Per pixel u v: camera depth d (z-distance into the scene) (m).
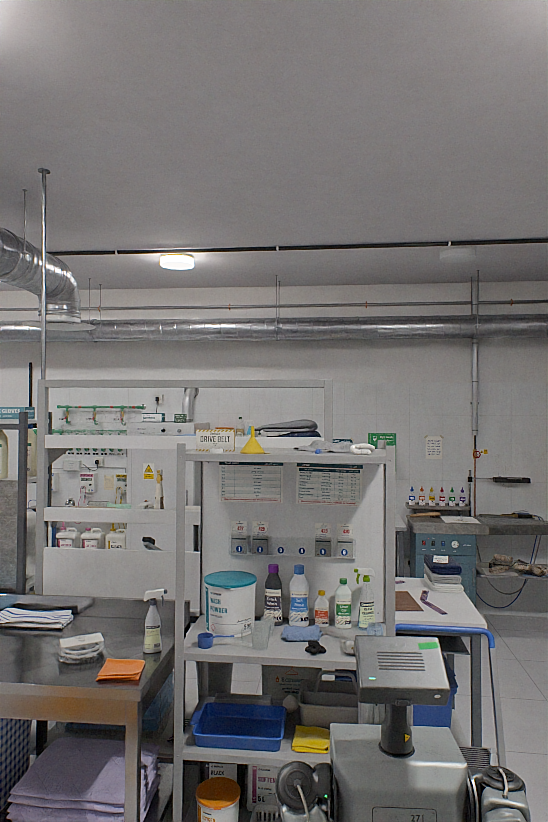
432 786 1.268
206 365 5.708
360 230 3.888
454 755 1.328
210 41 1.922
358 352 5.544
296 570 2.614
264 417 5.631
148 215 3.615
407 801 1.263
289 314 5.622
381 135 2.559
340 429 5.548
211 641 2.372
